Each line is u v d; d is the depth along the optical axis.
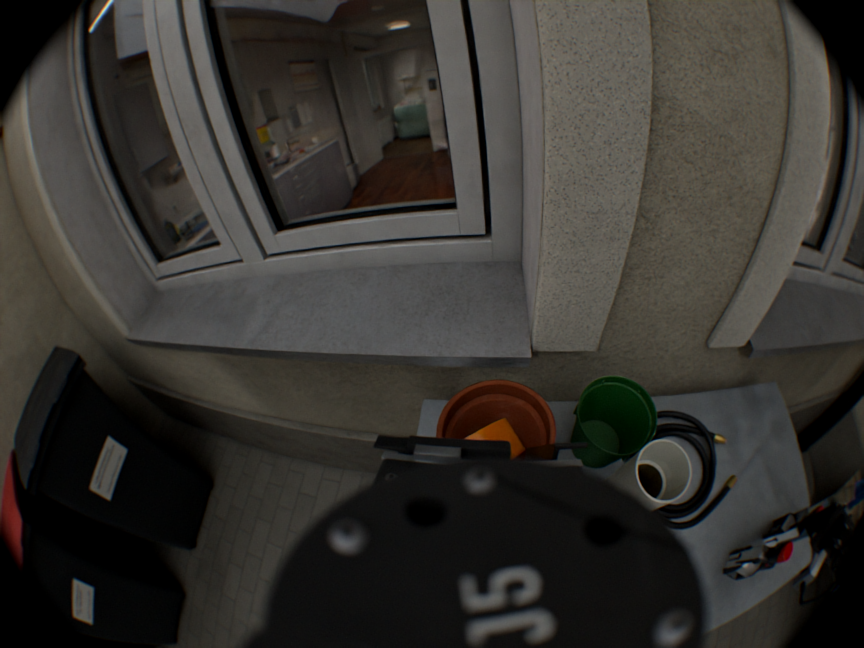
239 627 0.649
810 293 0.390
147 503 0.733
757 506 0.251
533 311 0.454
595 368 0.535
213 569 0.857
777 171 0.179
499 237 0.581
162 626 0.426
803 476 0.219
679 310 0.398
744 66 0.108
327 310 0.606
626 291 0.394
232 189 0.555
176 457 0.997
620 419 0.437
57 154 0.257
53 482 0.276
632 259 0.354
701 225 0.288
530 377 0.580
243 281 0.751
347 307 0.602
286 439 1.084
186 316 0.706
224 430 1.286
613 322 0.443
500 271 0.602
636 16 0.126
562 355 0.519
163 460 0.904
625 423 0.426
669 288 0.373
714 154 0.215
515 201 0.519
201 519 1.053
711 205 0.263
